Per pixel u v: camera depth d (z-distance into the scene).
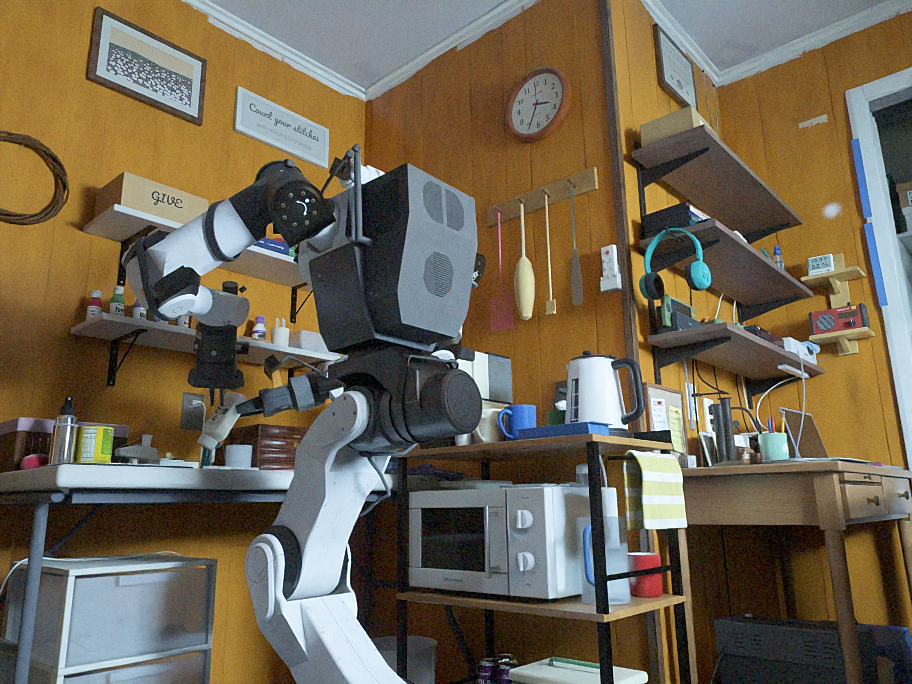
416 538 1.766
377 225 1.242
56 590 1.744
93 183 1.989
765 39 2.608
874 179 2.360
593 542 1.397
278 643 1.255
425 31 2.535
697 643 1.845
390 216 1.223
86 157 1.987
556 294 2.062
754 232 2.555
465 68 2.509
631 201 2.010
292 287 2.449
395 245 1.200
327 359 2.245
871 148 2.384
